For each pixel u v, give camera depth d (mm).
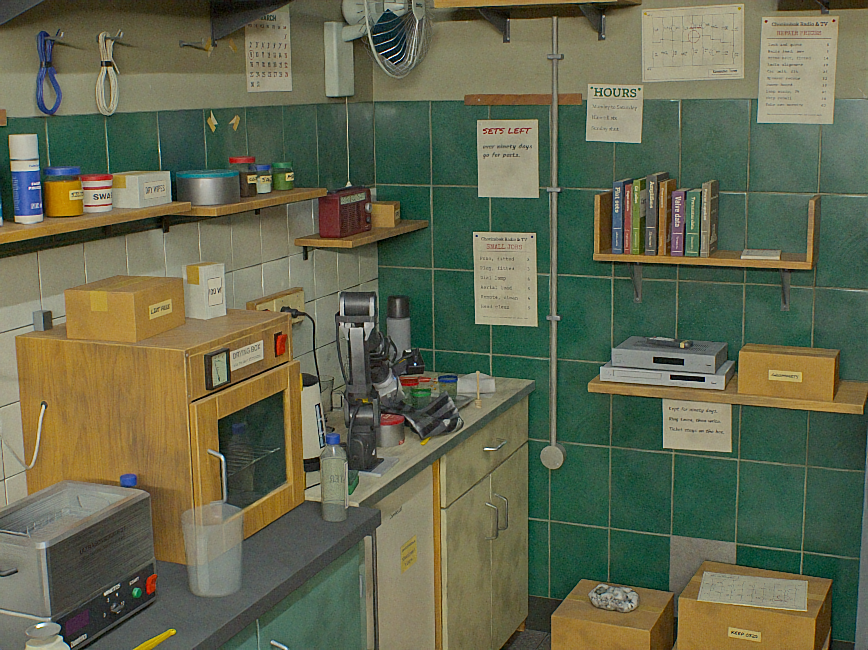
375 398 3043
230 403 2528
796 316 3647
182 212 2923
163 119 2995
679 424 3840
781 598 3498
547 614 4136
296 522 2724
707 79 3621
